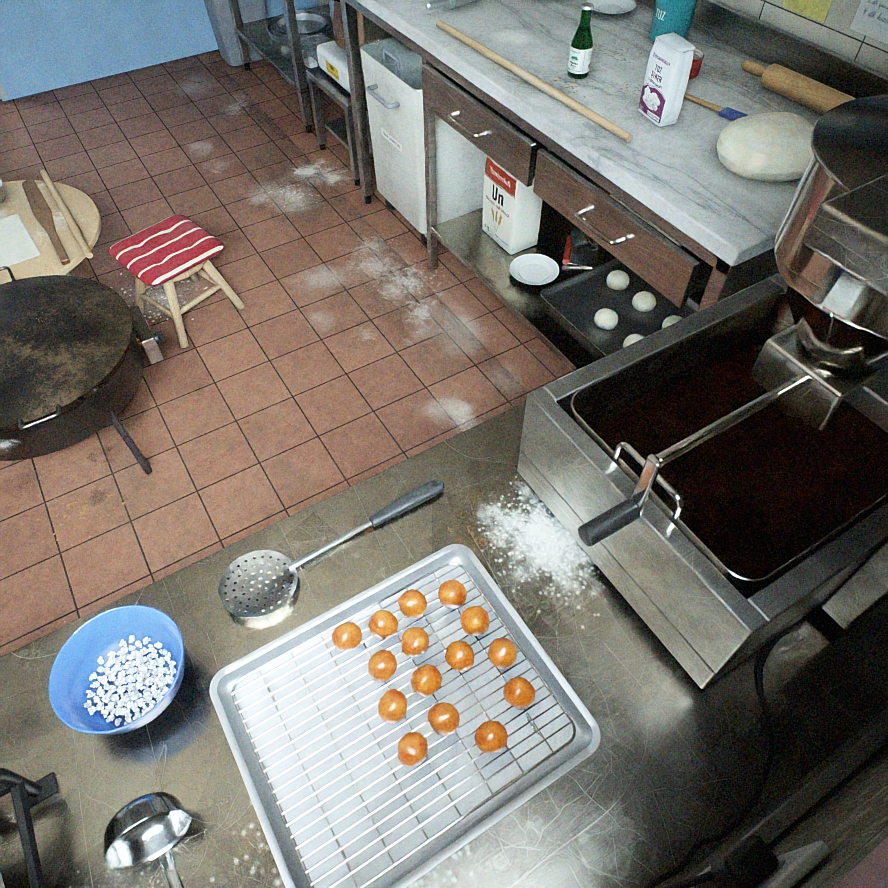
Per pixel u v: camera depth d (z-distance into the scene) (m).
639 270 1.598
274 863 0.721
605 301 2.255
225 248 2.787
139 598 0.910
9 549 1.927
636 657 0.855
